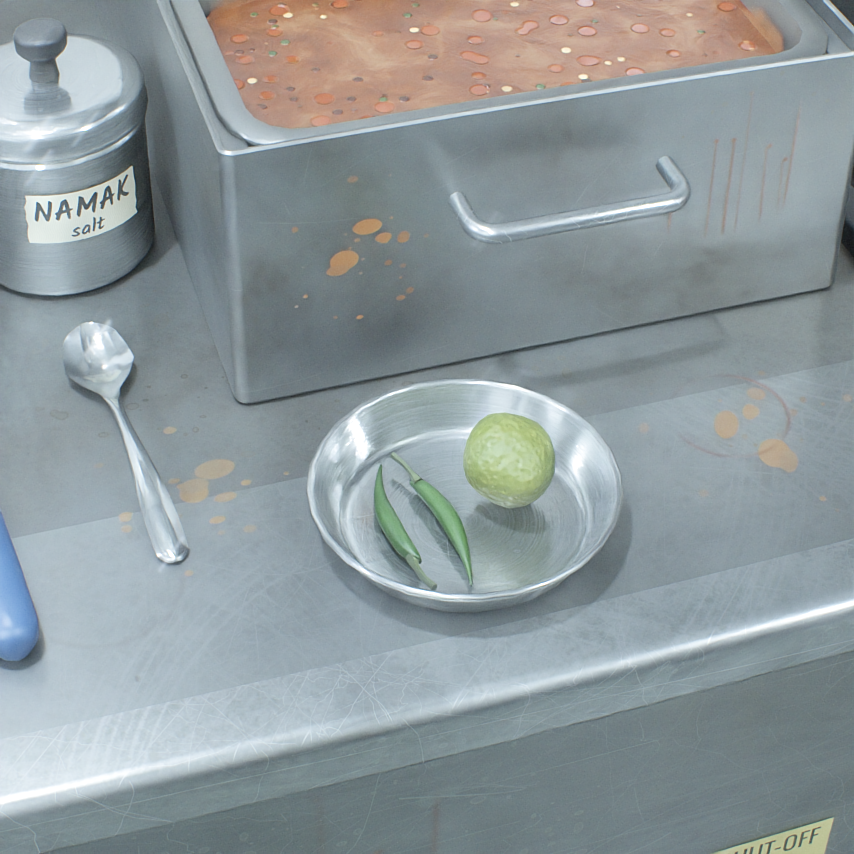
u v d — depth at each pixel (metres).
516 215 0.789
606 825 0.792
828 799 0.837
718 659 0.723
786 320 0.858
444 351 0.823
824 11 0.826
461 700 0.694
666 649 0.714
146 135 0.856
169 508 0.751
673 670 0.718
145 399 0.810
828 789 0.832
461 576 0.737
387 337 0.808
